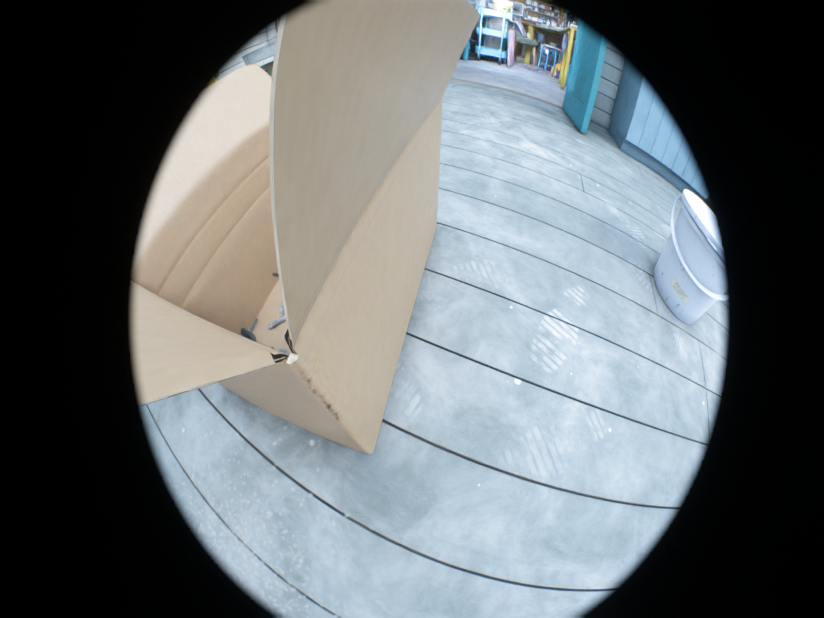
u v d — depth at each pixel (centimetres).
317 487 33.6
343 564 27.8
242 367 10.4
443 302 51.8
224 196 32.7
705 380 41.7
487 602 25.3
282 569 25.8
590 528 29.8
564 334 48.6
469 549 29.9
